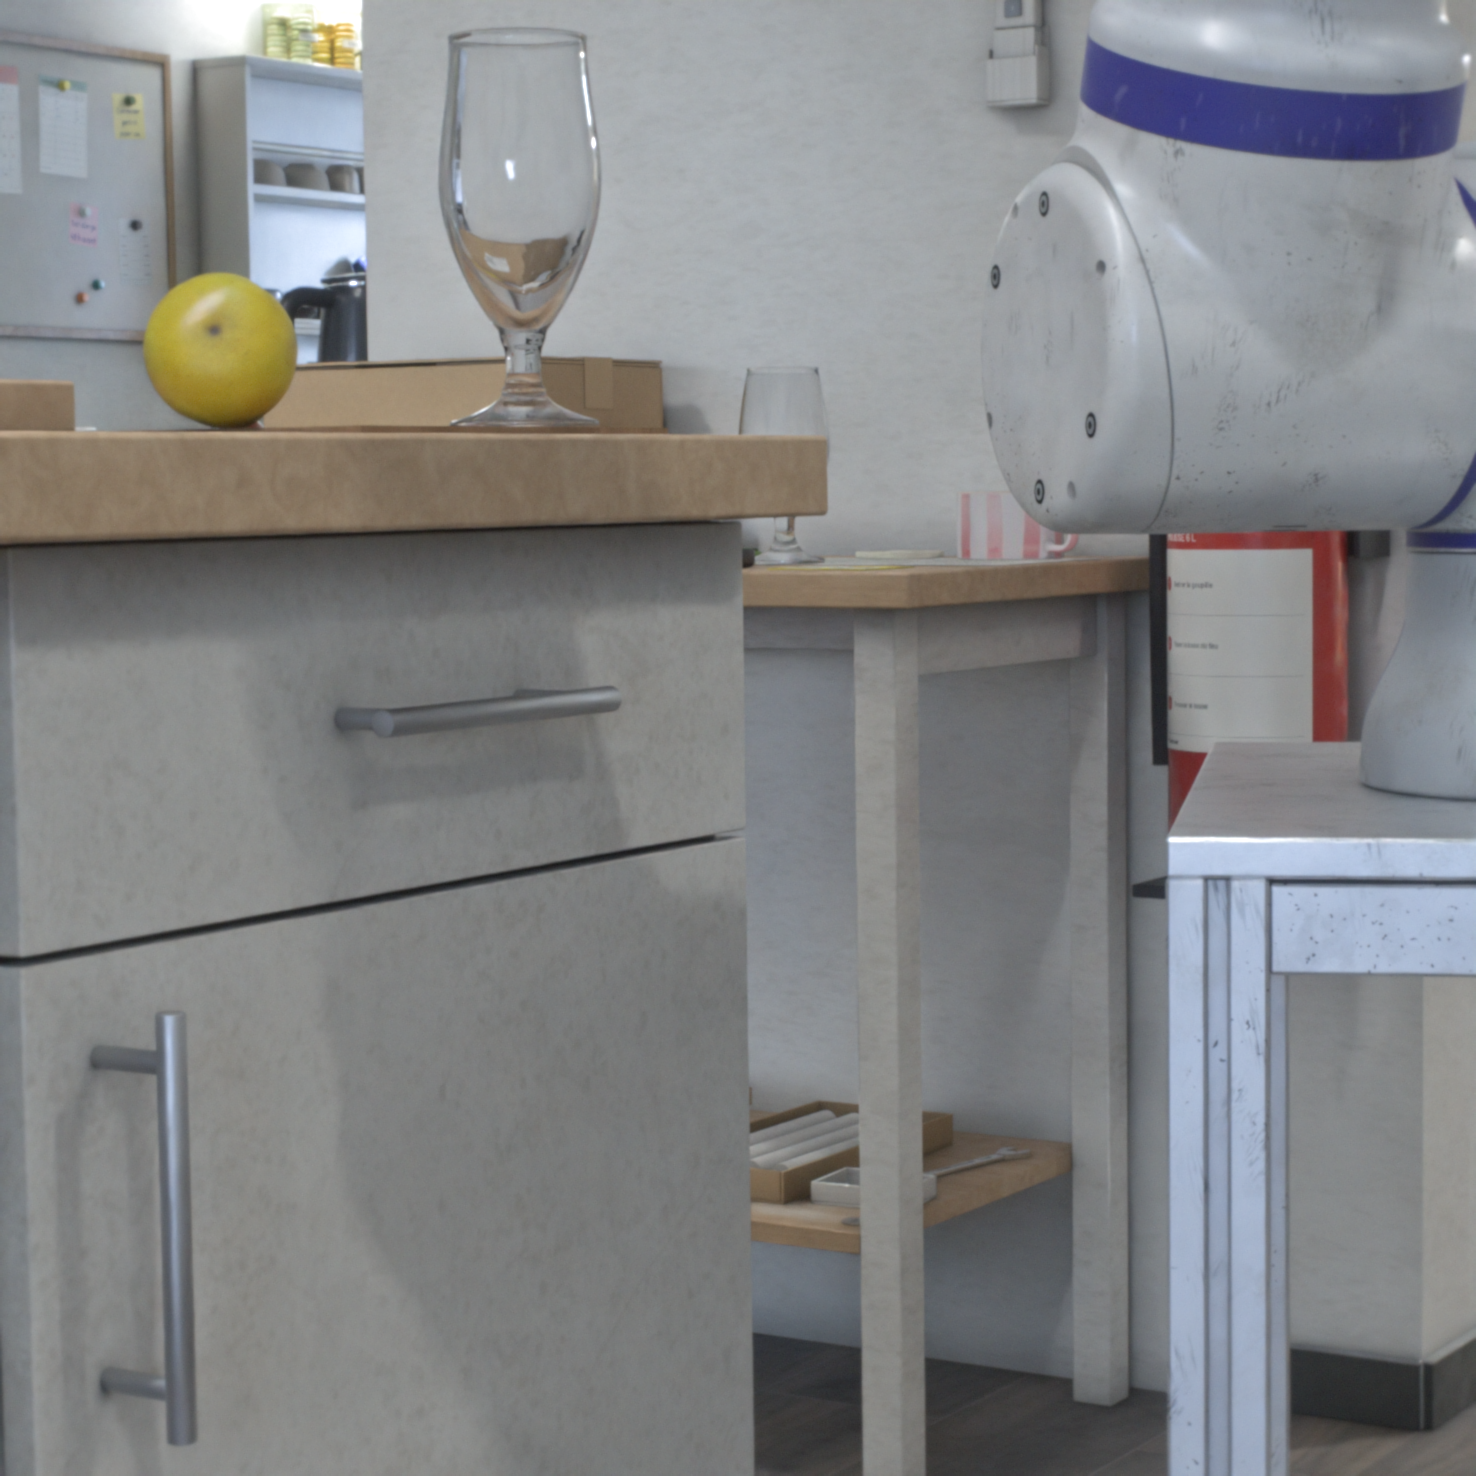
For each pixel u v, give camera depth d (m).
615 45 3.478
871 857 2.841
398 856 1.484
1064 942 3.279
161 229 7.728
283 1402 1.429
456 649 1.514
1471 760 1.456
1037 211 1.433
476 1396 1.544
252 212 7.780
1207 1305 1.344
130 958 1.341
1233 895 1.327
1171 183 1.369
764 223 3.399
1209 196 1.363
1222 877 1.329
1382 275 1.384
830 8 3.340
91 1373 1.329
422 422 3.314
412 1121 1.498
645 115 3.465
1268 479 1.410
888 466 3.344
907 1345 2.869
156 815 1.351
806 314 3.381
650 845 1.653
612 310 3.504
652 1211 1.662
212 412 1.464
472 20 3.571
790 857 3.438
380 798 1.472
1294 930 1.326
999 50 3.219
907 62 3.299
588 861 1.622
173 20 7.757
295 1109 1.430
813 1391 3.276
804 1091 3.450
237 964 1.395
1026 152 3.238
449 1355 1.526
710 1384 1.712
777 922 3.452
